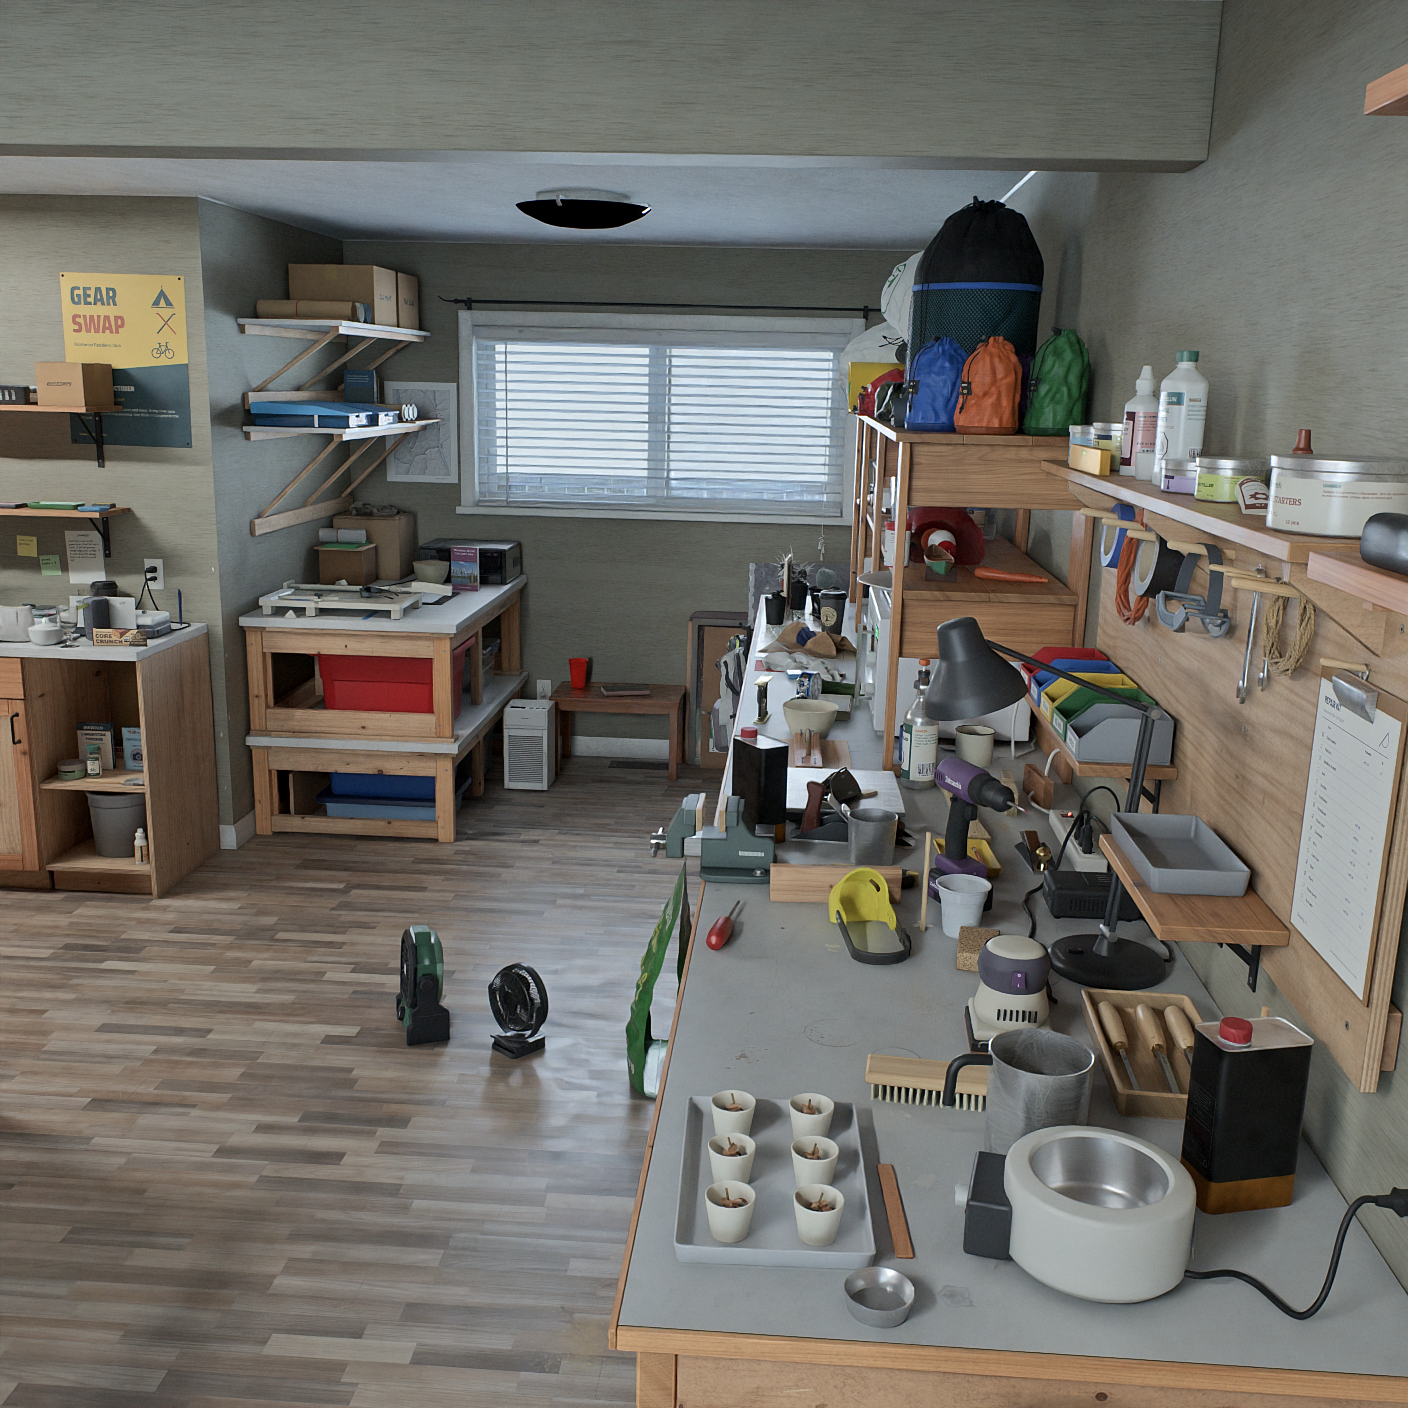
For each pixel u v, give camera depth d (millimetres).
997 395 2905
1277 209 1877
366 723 5561
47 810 4980
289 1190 3233
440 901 5022
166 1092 3656
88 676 5233
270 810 5674
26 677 4820
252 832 5672
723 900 2358
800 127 2246
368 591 5654
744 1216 1409
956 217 3295
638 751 6974
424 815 5747
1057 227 3553
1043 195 3788
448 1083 3737
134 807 5048
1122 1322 1316
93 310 5081
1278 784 1676
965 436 2931
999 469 2976
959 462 2979
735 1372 1304
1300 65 1809
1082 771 2118
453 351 6601
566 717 6885
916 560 3490
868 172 4065
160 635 5014
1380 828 1367
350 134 2296
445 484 6747
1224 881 1710
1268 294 1901
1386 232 1518
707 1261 1384
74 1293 2857
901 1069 1712
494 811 6070
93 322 5091
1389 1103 1428
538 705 6368
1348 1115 1529
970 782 2267
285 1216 3134
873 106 2231
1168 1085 1732
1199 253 2246
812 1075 1770
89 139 2326
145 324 5079
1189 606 1842
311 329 5939
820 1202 1420
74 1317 2785
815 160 2305
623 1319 1303
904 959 2123
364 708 5681
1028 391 3005
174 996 4214
